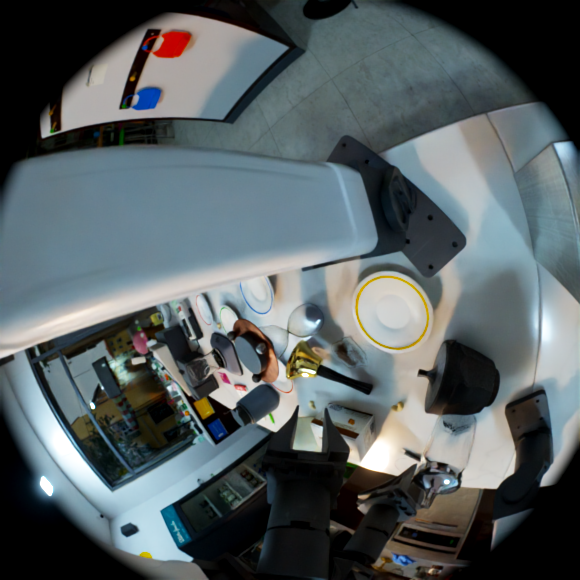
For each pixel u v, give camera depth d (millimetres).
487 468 232
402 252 249
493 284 191
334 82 909
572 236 54
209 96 1087
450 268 224
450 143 167
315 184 100
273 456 187
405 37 505
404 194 144
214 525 1138
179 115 1148
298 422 492
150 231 52
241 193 73
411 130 811
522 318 173
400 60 620
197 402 2499
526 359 175
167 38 425
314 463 174
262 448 2191
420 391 302
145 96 772
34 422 1104
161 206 54
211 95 1085
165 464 2280
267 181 82
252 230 76
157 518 1562
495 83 384
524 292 165
